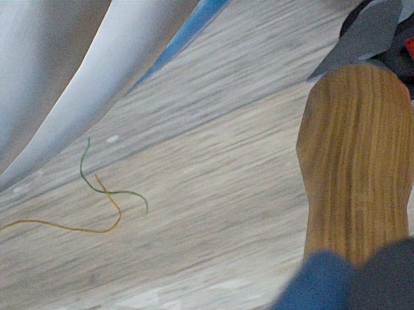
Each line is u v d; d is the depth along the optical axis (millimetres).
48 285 652
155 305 649
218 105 543
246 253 609
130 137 566
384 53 439
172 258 621
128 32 275
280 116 542
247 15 506
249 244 604
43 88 215
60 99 291
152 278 634
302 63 519
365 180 359
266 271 616
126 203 597
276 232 595
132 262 628
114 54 280
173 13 273
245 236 600
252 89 534
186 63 530
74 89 288
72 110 295
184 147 565
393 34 433
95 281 643
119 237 616
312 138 391
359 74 409
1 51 203
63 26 202
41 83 212
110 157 577
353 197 351
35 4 196
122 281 640
